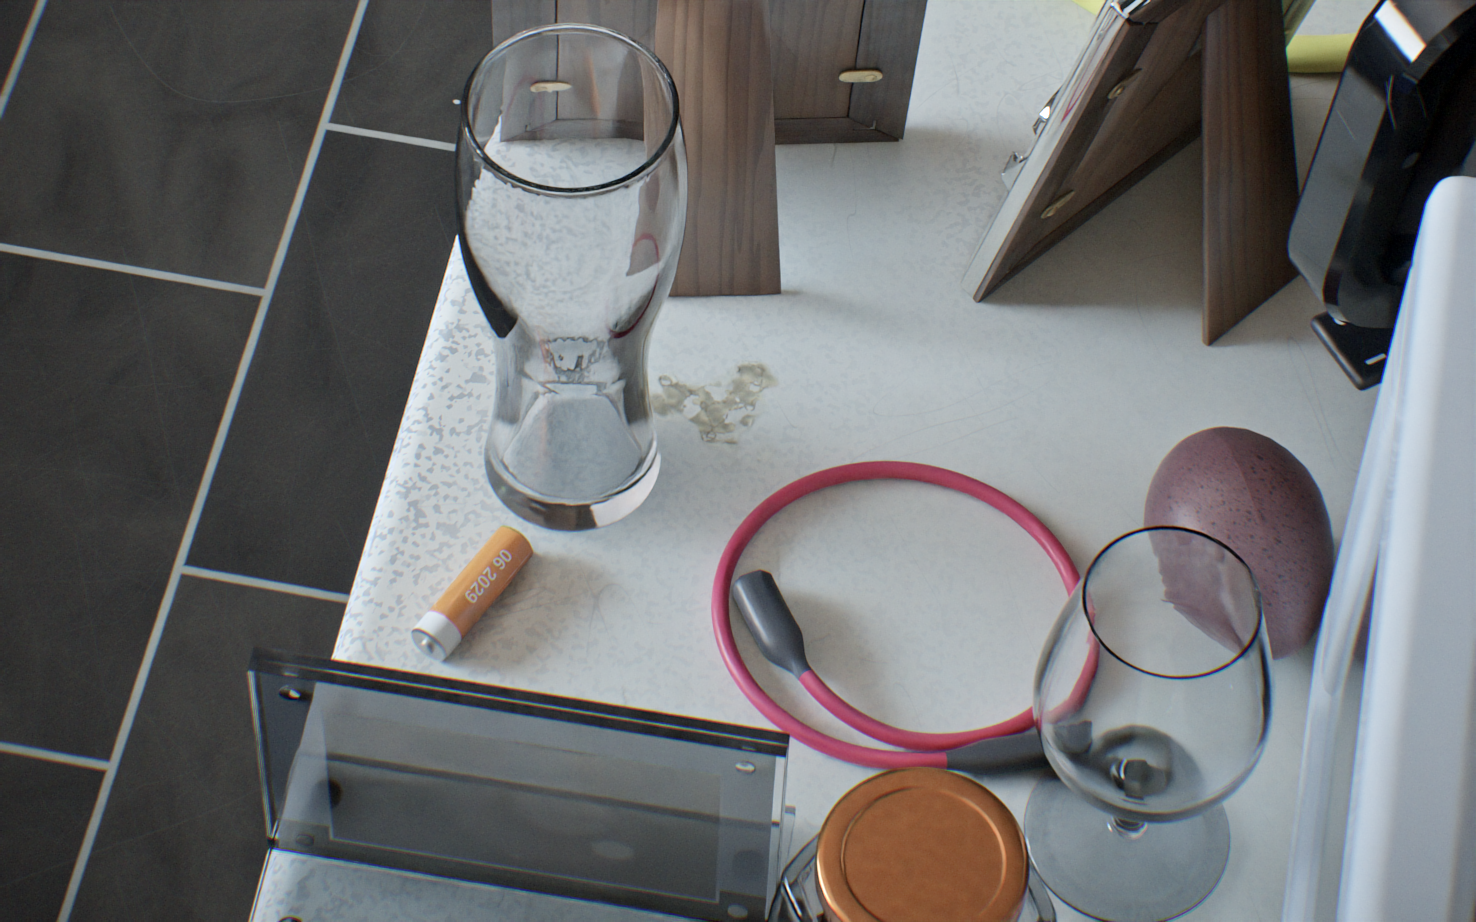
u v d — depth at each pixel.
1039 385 1.441
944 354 1.448
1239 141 1.407
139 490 2.493
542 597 1.382
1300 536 1.345
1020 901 1.203
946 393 1.438
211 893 2.331
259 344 2.561
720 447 1.421
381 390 2.542
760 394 1.434
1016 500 1.412
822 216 1.483
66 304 2.574
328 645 2.431
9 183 2.630
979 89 1.521
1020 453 1.424
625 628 1.376
